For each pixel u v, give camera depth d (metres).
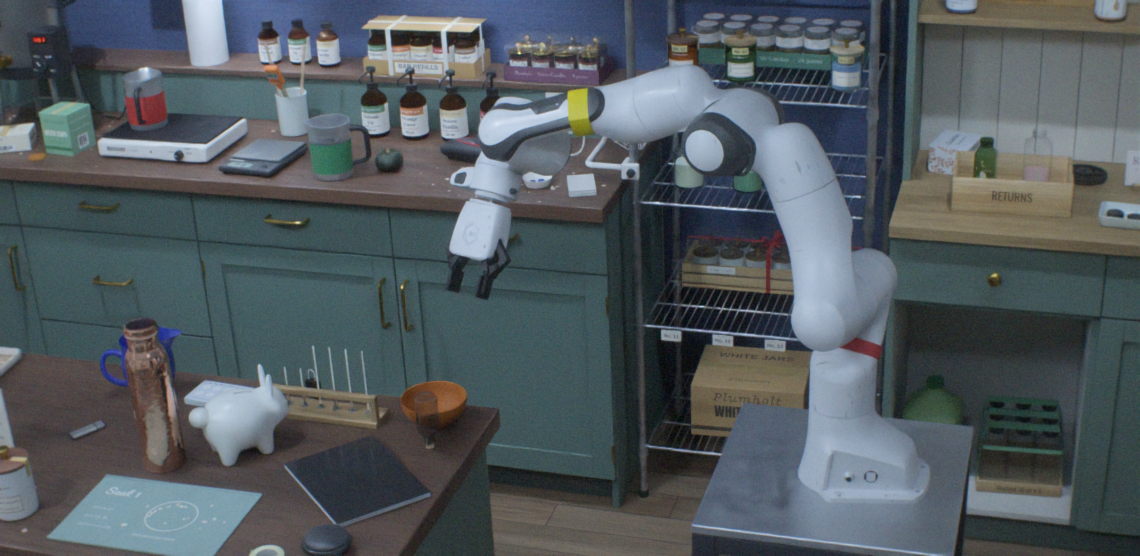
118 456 2.794
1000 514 3.935
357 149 4.247
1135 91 3.860
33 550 2.533
